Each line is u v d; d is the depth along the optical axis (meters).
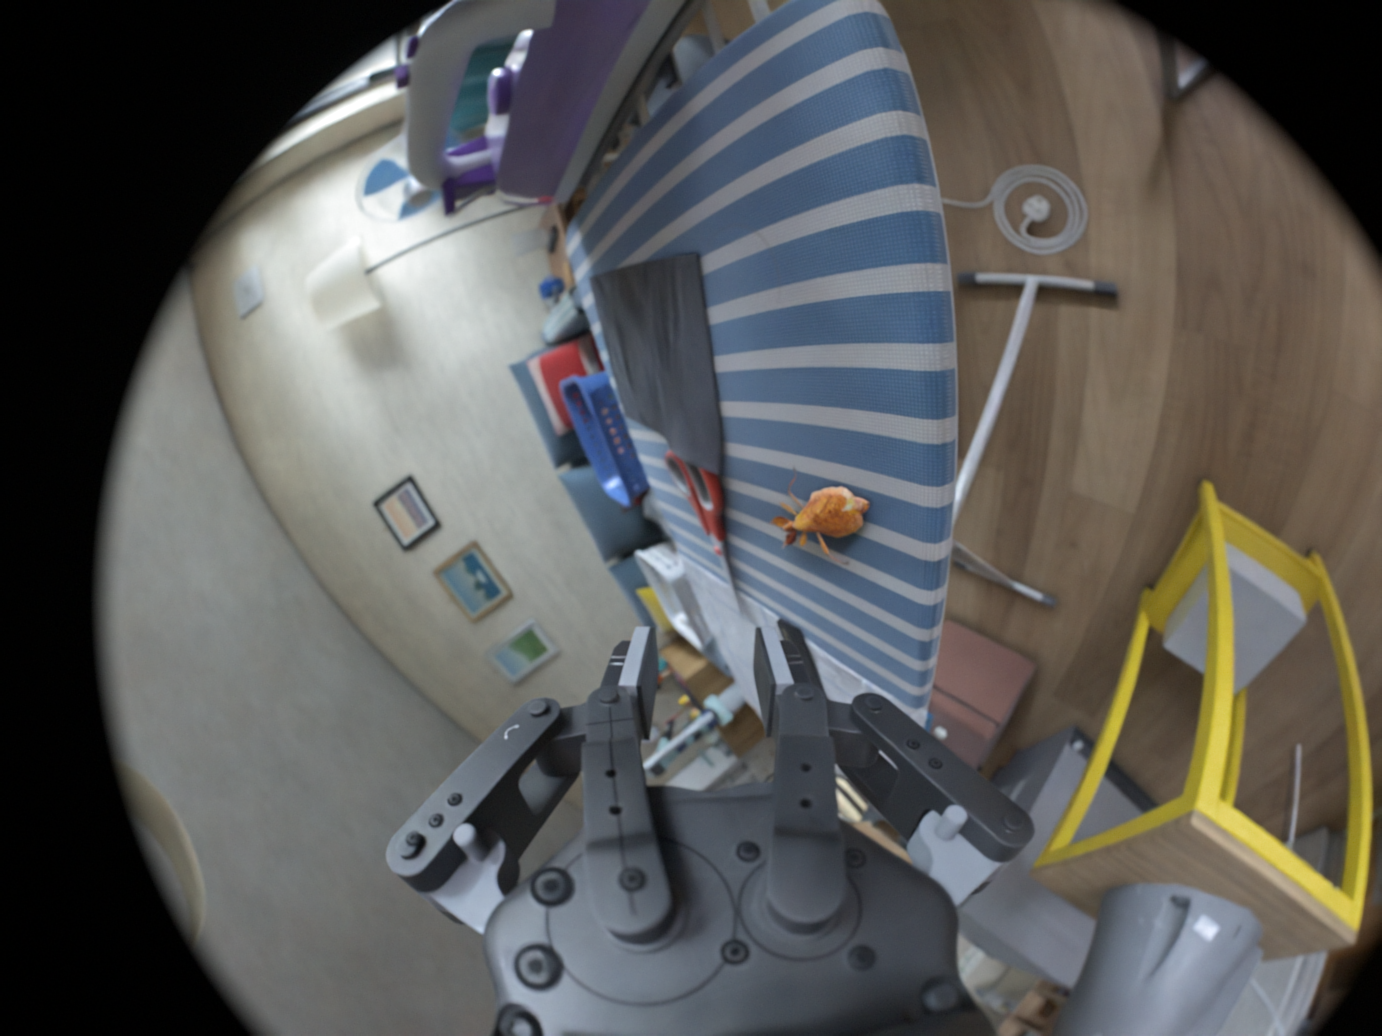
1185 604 0.542
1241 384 0.325
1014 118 0.273
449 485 1.454
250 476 0.572
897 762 0.086
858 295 0.123
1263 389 0.286
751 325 0.173
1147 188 0.218
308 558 0.968
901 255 0.099
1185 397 0.450
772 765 4.179
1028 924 0.769
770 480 0.252
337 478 0.985
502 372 1.402
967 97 0.282
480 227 0.905
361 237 0.498
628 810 0.058
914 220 0.086
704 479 0.296
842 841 0.055
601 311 0.271
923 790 0.079
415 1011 0.310
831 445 0.191
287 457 0.727
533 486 1.787
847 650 0.313
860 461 0.183
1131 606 0.818
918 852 0.070
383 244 0.610
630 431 0.390
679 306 0.198
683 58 0.200
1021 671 1.183
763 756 3.948
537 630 2.108
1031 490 0.908
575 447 1.642
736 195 0.117
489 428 1.487
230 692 0.326
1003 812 0.067
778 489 0.251
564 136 0.105
